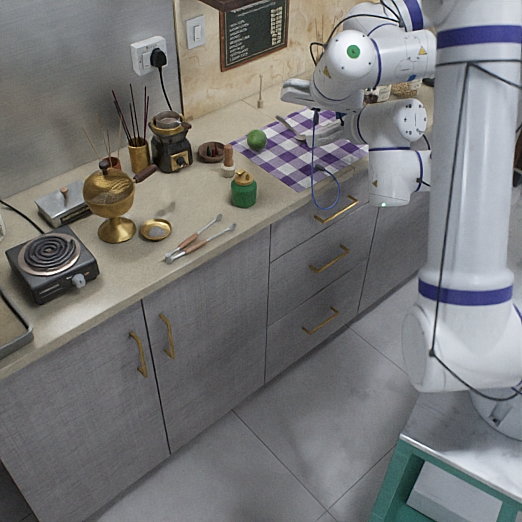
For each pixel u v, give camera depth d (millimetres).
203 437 2005
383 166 1392
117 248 1365
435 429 1154
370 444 1992
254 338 1793
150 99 1631
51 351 1218
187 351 1575
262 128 1739
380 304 2444
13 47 1300
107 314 1241
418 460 1793
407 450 1166
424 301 1017
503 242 963
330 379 2177
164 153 1533
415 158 1399
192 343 1570
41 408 1296
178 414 1731
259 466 1932
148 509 1828
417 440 1136
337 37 1156
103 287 1276
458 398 1205
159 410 1645
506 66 885
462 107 885
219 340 1658
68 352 1255
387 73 1214
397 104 1348
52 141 1495
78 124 1519
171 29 1552
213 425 2038
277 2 1730
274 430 2026
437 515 1638
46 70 1381
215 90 1765
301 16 1840
